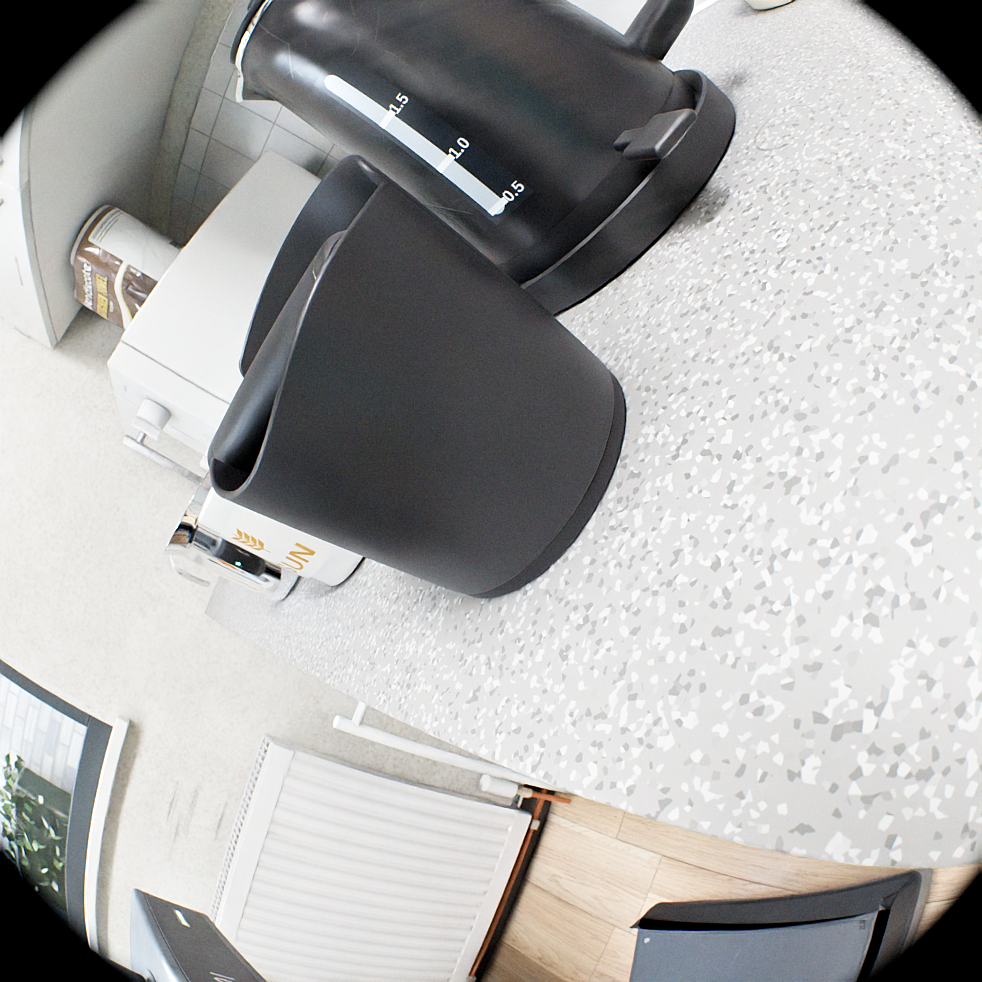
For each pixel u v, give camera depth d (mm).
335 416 138
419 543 169
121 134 568
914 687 76
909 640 82
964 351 91
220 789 910
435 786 1153
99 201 659
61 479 837
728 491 137
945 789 61
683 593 134
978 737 60
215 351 583
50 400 834
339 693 1079
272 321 225
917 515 91
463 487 158
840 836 73
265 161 627
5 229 467
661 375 183
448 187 238
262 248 620
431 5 176
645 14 201
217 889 819
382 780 999
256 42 186
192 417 575
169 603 928
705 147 210
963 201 98
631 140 196
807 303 140
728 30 293
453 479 156
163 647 907
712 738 107
